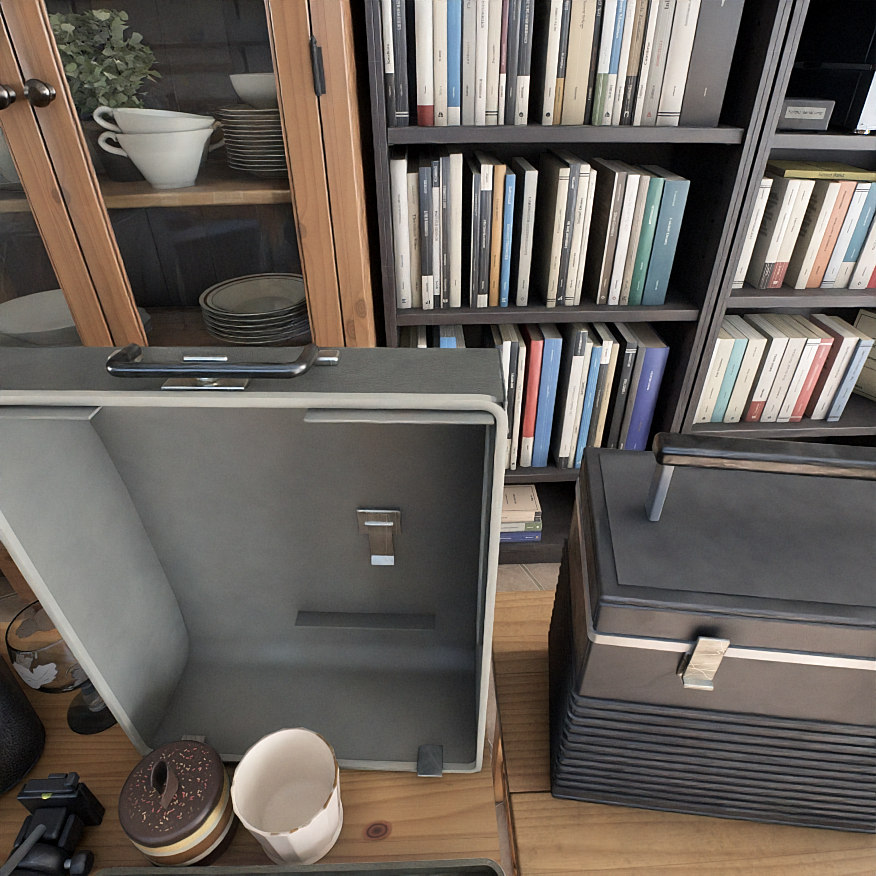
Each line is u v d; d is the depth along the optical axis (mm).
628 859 480
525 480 1243
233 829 493
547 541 1366
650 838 493
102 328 891
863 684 370
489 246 981
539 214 1070
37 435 402
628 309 1027
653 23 793
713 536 397
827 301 1024
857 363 1132
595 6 782
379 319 1142
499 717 597
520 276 1011
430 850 488
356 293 875
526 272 1007
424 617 605
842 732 404
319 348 356
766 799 467
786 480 449
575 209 946
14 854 425
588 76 835
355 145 782
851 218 980
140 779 466
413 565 564
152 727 561
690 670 373
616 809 514
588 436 1208
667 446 374
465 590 584
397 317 1014
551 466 1258
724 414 1204
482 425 450
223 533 546
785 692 386
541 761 551
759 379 1155
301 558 564
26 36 667
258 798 493
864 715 389
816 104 850
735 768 450
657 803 501
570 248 984
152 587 562
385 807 518
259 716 583
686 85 840
